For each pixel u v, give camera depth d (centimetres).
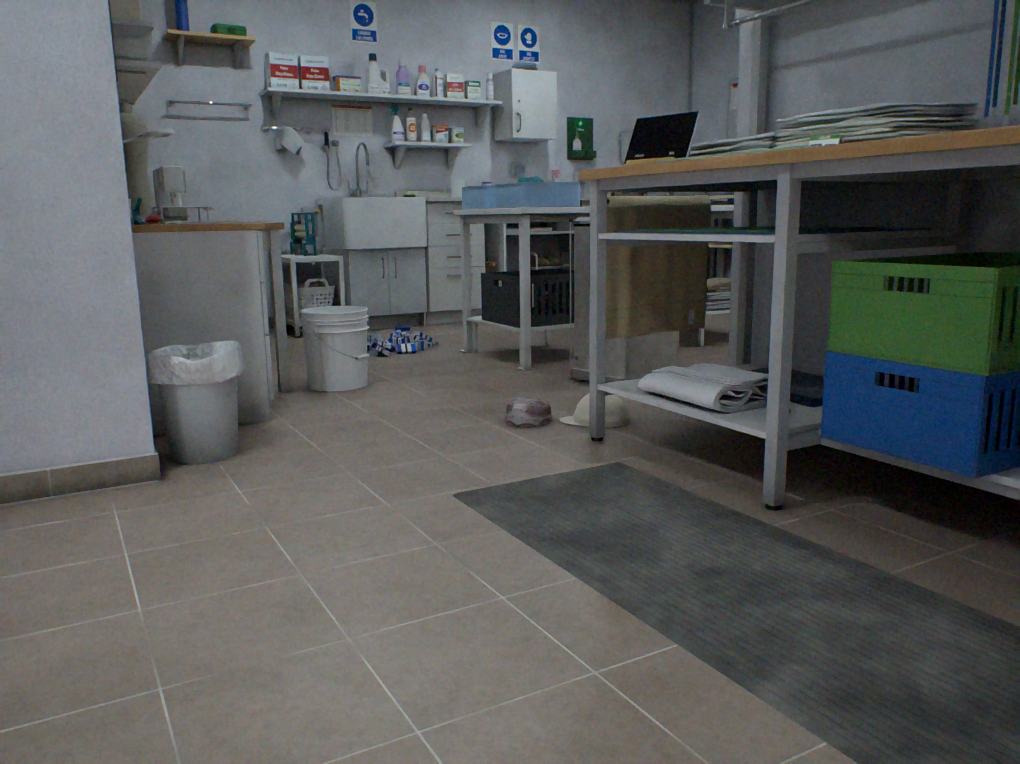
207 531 204.6
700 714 126.4
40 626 157.6
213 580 176.6
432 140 626.8
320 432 298.2
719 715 126.0
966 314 170.0
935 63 238.3
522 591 168.9
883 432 190.3
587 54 680.1
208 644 149.8
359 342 370.3
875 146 171.4
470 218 448.8
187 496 231.0
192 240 292.7
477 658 143.5
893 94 250.9
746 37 299.2
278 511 217.8
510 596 166.7
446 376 399.6
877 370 190.0
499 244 611.5
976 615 154.6
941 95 237.8
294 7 563.1
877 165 175.7
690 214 295.6
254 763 116.7
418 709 128.9
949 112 215.9
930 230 230.3
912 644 144.6
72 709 130.4
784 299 201.2
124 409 238.4
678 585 169.2
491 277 438.5
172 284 291.8
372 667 141.2
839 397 200.1
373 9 589.0
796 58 280.9
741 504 217.1
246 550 192.3
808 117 230.7
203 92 544.1
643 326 293.5
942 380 176.2
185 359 252.1
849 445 208.0
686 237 229.9
